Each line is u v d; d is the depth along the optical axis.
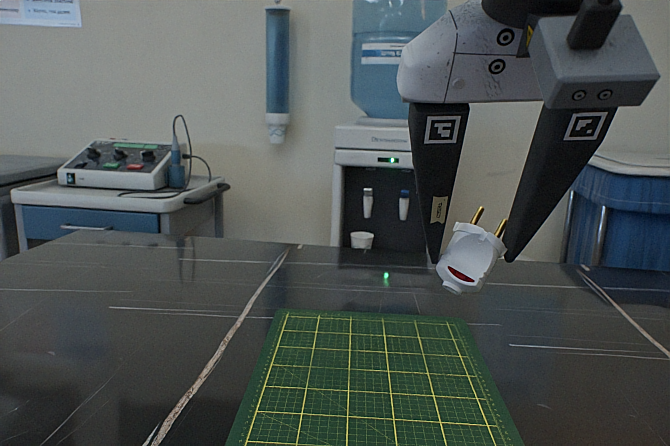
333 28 1.739
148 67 1.860
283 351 0.701
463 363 0.686
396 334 0.762
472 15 0.253
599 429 0.565
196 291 0.906
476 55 0.256
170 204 1.360
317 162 1.854
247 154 1.884
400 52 1.383
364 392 0.611
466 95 0.271
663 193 1.290
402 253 1.163
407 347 0.724
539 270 1.079
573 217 1.682
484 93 0.270
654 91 1.650
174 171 1.570
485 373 0.664
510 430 0.553
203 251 1.132
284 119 1.744
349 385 0.625
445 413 0.577
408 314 0.839
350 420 0.559
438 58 0.259
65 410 0.567
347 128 1.428
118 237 1.217
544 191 0.325
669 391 0.645
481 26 0.248
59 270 0.990
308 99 1.806
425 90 0.271
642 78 0.188
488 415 0.577
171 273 0.991
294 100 1.814
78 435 0.528
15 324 0.765
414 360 0.689
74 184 1.555
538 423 0.570
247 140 1.871
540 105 1.705
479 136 1.755
